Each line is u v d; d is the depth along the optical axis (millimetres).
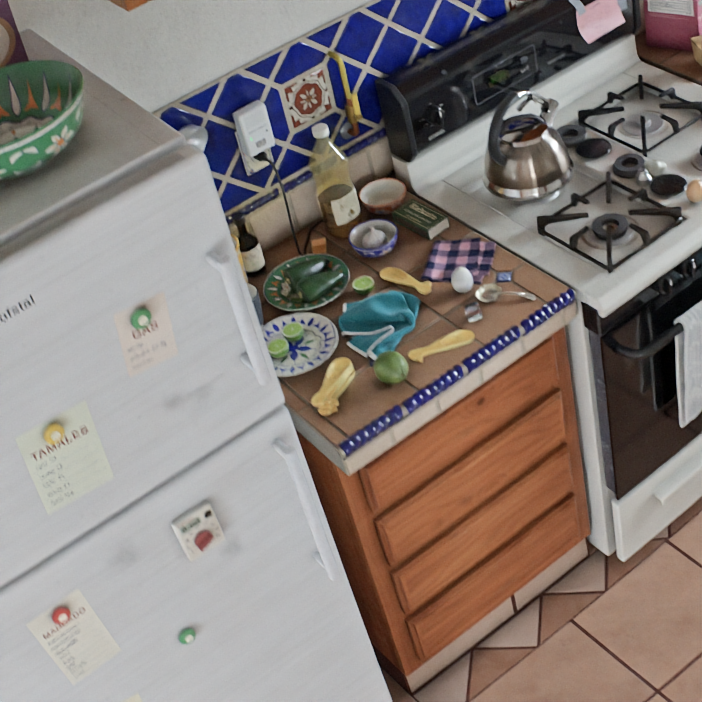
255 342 1872
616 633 2958
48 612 1879
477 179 2954
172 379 1871
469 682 2907
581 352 2706
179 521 1977
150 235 1744
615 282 2587
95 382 1777
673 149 2978
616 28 3161
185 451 1944
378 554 2571
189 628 2098
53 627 1897
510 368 2577
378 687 2548
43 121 1859
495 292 2609
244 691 2270
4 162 1685
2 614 1818
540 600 3075
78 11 2307
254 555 2141
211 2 2497
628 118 3107
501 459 2682
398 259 2744
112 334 1766
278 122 2721
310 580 2266
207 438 1964
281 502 2134
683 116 3086
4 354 1655
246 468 2047
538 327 2548
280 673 2318
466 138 2998
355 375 2470
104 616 1962
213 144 2629
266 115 2639
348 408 2395
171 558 2013
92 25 2339
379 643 2855
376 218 2876
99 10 2337
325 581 2296
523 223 2829
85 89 1959
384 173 2987
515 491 2767
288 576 2222
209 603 2114
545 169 2776
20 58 2021
